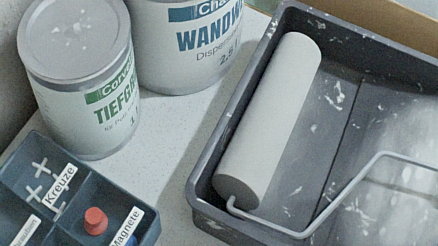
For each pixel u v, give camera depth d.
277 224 0.491
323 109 0.576
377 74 0.592
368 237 0.462
